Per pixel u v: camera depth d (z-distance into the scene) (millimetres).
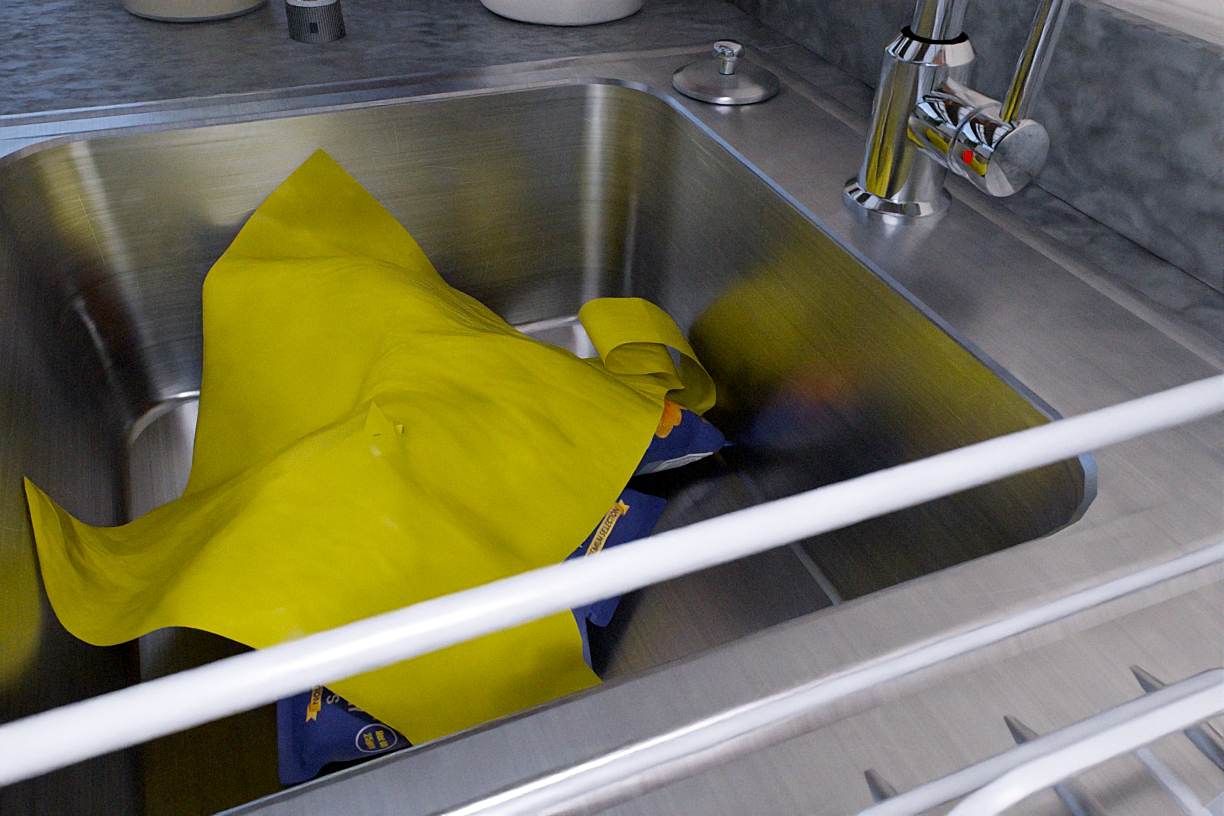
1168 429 356
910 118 448
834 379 487
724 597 512
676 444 548
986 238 468
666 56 658
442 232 640
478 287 673
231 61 631
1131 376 382
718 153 555
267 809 232
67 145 528
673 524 553
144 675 465
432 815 232
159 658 473
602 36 694
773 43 693
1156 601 300
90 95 578
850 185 493
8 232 496
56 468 453
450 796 236
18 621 351
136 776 423
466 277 665
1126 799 248
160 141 546
